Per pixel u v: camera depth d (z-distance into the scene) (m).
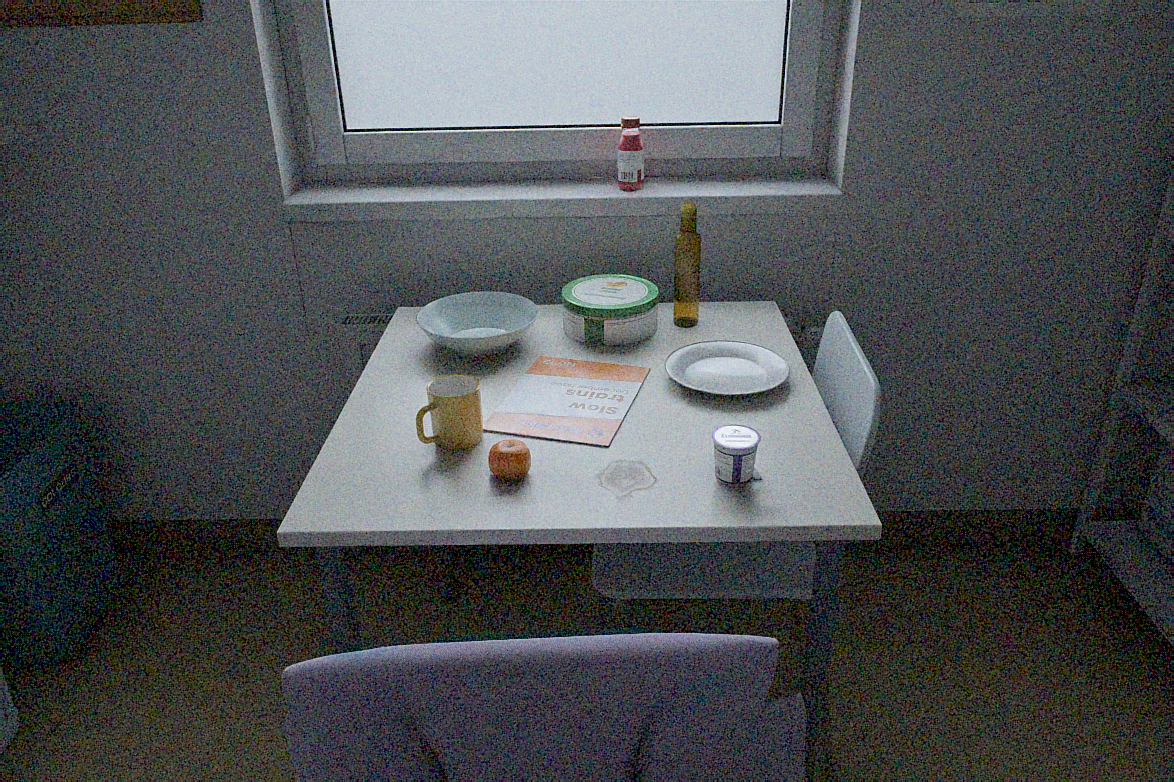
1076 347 2.074
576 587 2.195
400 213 1.897
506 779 0.892
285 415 2.168
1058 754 1.721
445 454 1.343
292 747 0.906
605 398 1.486
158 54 1.791
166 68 1.803
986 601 2.119
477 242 1.967
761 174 2.028
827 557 1.228
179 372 2.116
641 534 1.171
